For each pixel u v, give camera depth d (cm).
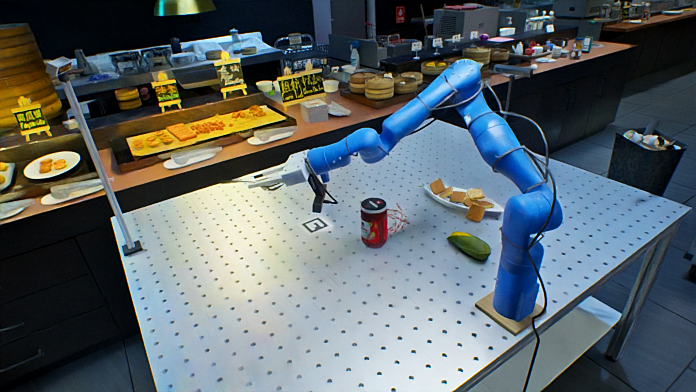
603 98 372.0
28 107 192.7
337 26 640.8
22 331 171.9
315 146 215.4
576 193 152.2
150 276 124.4
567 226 134.1
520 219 85.2
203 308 111.0
